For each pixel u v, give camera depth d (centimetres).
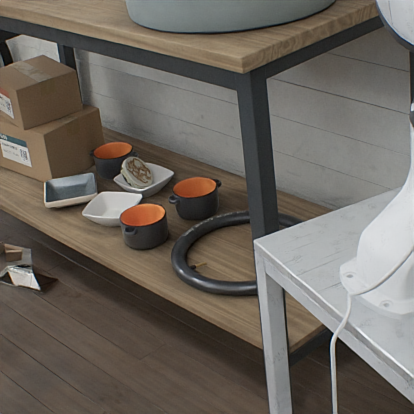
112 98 299.3
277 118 243.7
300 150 242.1
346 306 110.9
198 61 158.6
